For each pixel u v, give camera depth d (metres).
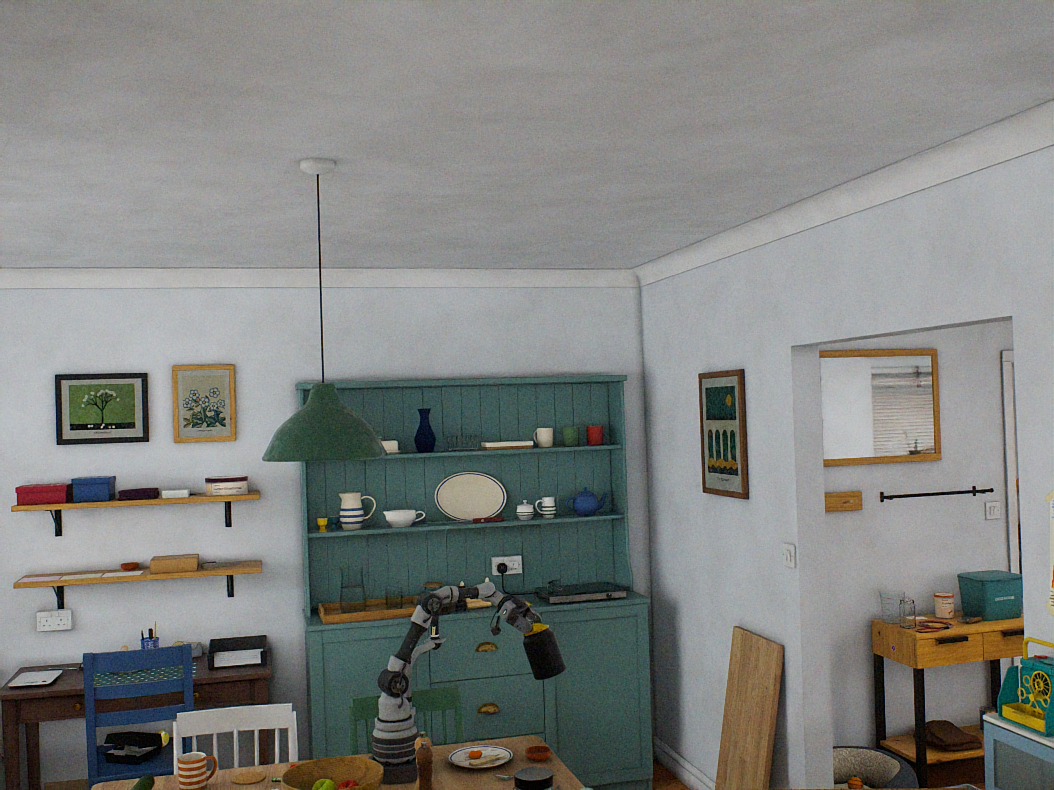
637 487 5.381
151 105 2.302
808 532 3.908
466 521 4.953
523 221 3.891
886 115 2.582
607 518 5.106
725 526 4.501
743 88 2.329
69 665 4.592
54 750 4.623
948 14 1.905
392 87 2.242
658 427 5.224
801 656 3.888
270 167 2.918
